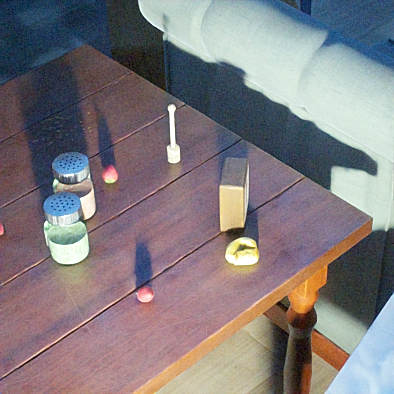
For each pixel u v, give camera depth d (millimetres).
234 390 2195
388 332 1433
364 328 1924
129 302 1382
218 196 1542
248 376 2223
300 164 1819
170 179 1575
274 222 1496
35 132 1672
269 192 1547
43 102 1735
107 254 1453
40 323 1356
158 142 1645
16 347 1326
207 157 1614
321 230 1481
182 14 1747
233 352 2275
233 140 1645
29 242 1475
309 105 1607
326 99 1567
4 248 1466
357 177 1718
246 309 1368
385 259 1769
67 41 3256
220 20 1692
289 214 1509
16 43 3253
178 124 1680
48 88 1766
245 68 1683
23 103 1734
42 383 1280
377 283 1812
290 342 1695
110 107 1720
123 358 1308
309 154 1782
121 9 2485
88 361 1306
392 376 1374
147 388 1283
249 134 1889
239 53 1674
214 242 1467
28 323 1357
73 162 1457
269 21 1644
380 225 1737
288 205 1524
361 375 1377
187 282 1408
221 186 1421
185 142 1644
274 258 1440
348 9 3368
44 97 1746
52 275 1423
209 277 1414
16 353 1318
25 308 1377
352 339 1974
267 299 1392
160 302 1381
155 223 1500
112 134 1664
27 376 1289
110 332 1342
